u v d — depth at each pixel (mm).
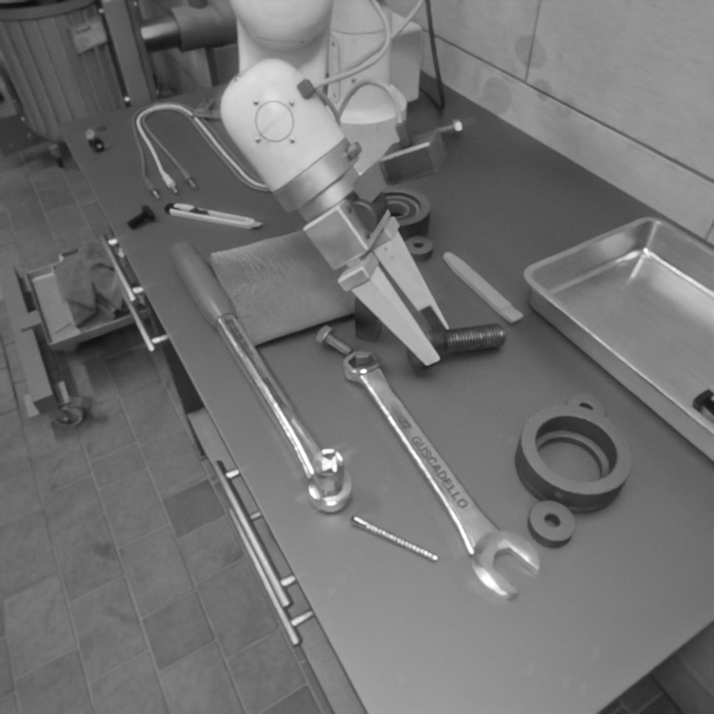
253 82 454
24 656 1220
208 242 727
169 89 2634
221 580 1321
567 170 827
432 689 390
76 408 1578
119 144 899
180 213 761
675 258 668
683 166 714
